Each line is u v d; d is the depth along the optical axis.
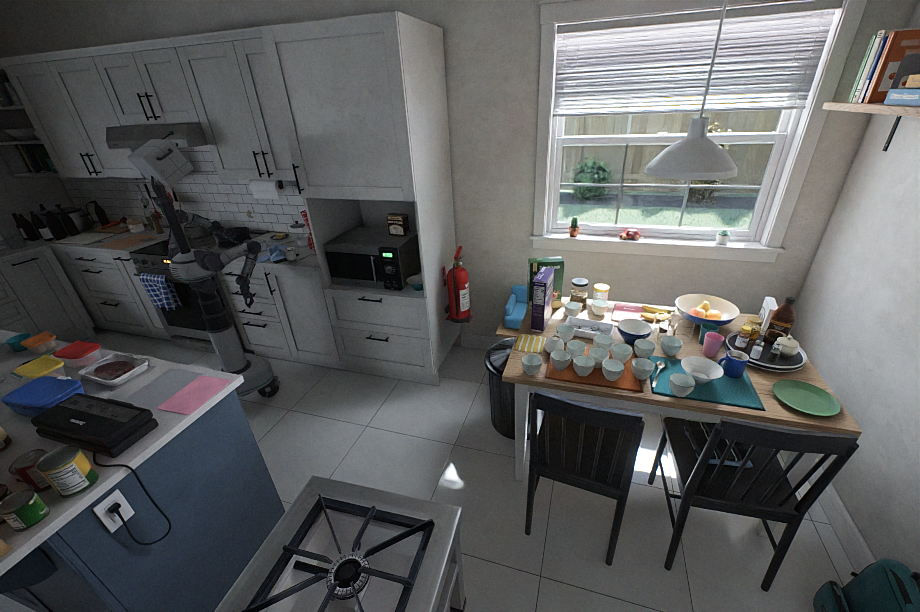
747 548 1.777
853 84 1.876
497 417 2.391
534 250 2.735
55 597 1.421
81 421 1.245
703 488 1.545
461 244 2.879
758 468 1.614
